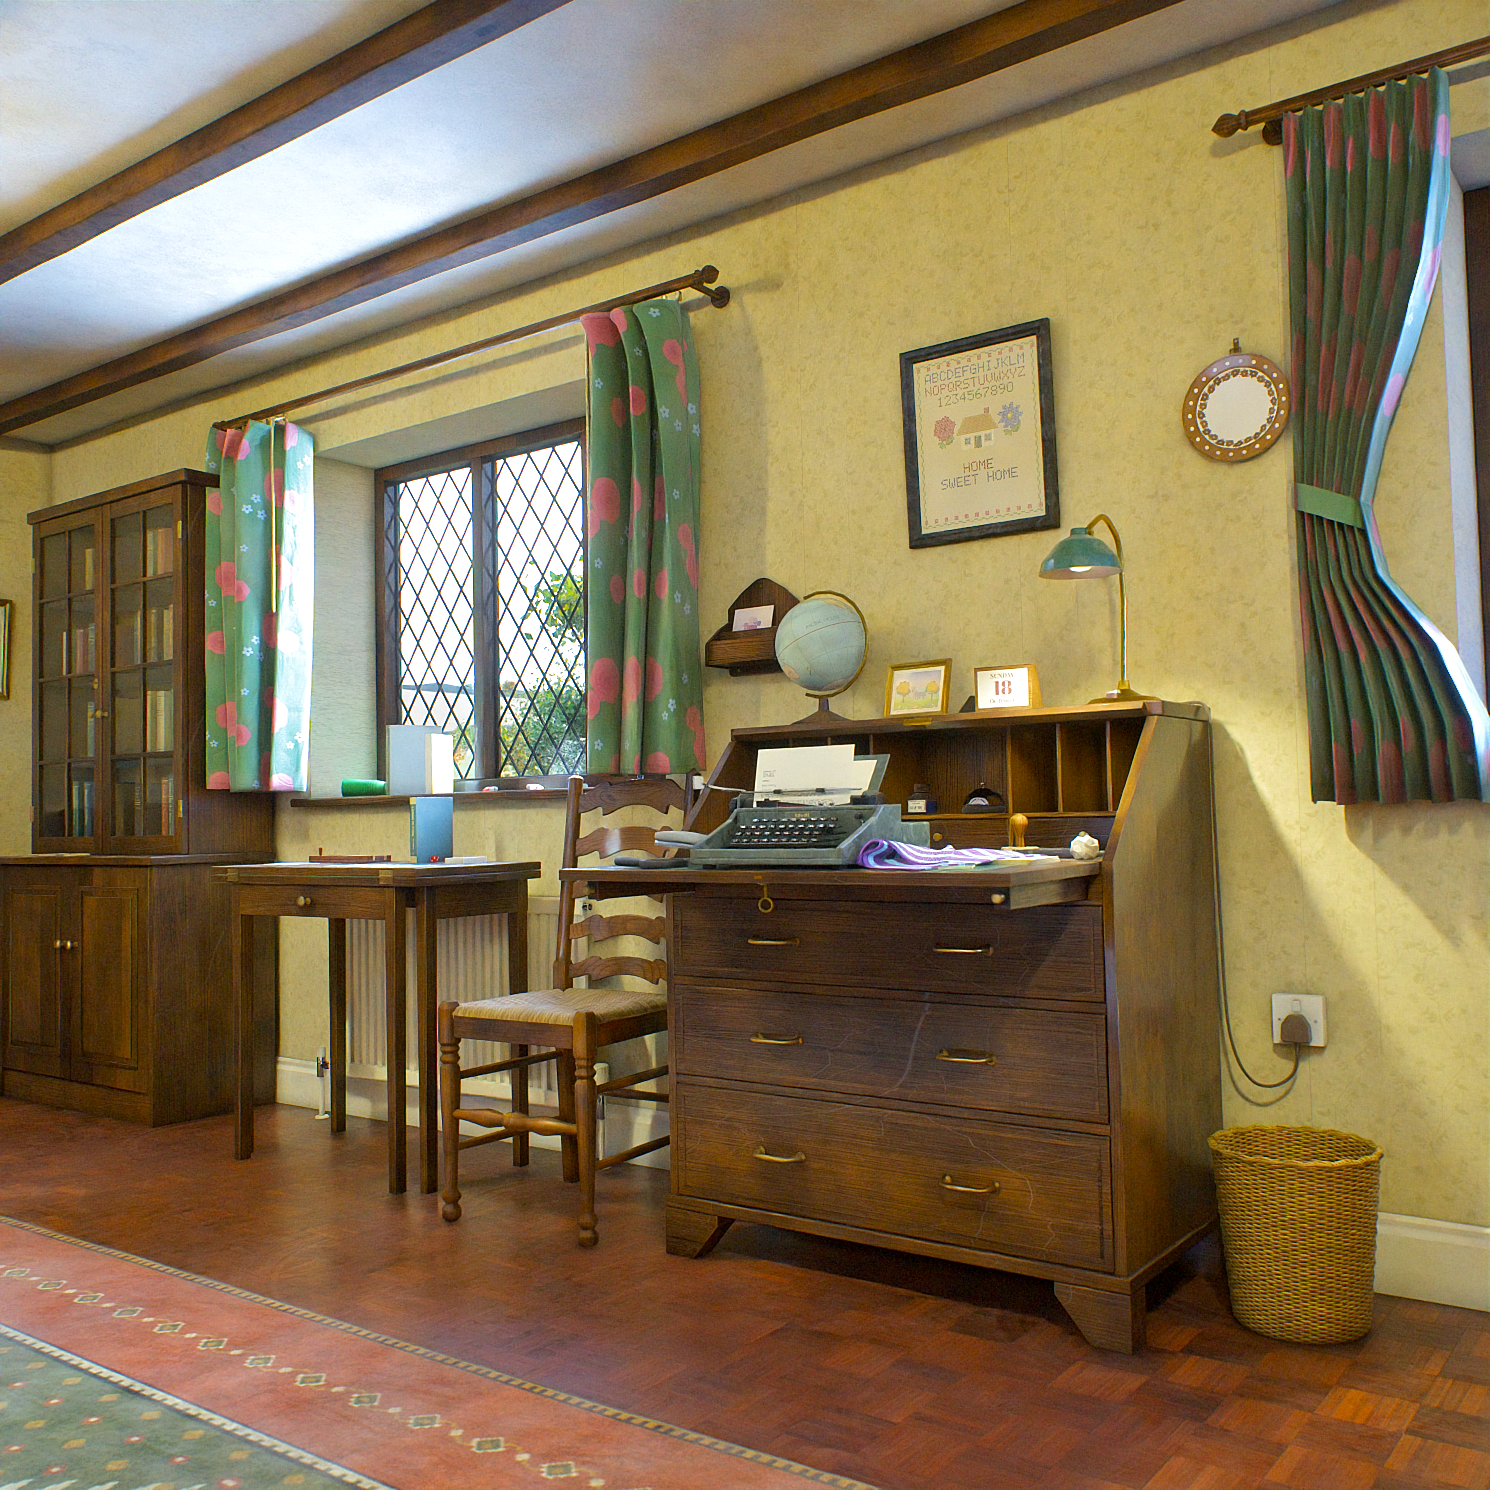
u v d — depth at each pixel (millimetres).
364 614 4436
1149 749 2355
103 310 3883
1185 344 2672
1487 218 2590
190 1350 2250
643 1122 3408
